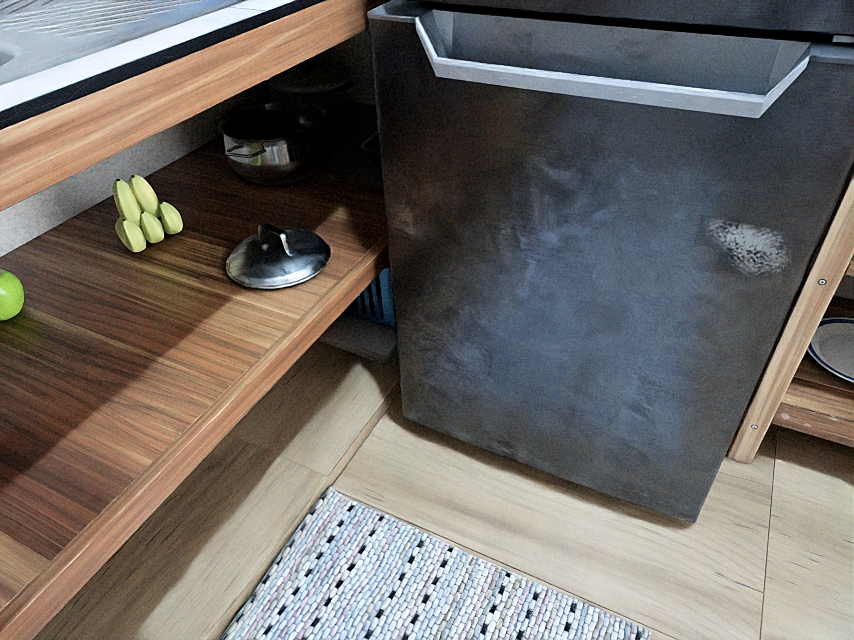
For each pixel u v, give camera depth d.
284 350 0.938
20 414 0.847
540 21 0.754
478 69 0.767
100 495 0.740
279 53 0.739
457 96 0.808
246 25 0.680
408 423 1.373
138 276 1.100
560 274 0.898
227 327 0.979
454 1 0.768
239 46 0.679
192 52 0.624
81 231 1.230
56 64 0.565
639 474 1.075
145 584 1.059
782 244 0.733
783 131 0.661
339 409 1.359
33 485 0.754
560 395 1.045
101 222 1.256
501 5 0.744
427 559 1.109
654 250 0.809
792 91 0.635
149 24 0.656
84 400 0.864
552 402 1.064
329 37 0.816
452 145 0.856
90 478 0.760
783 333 1.052
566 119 0.758
